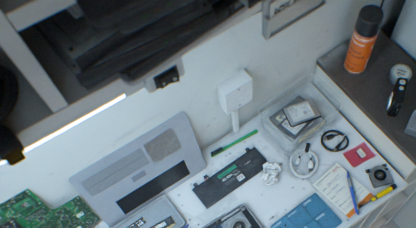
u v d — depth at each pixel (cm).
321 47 122.7
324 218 117.9
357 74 123.6
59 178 97.1
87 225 111.4
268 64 112.6
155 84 42.6
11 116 37.4
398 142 116.1
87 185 103.2
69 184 101.0
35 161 88.5
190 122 111.2
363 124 125.1
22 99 38.1
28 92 38.3
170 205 119.2
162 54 37.8
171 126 106.2
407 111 119.5
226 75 105.0
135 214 117.5
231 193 120.9
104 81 38.7
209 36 41.7
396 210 179.6
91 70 33.4
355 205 118.2
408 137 116.6
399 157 119.7
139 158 106.9
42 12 30.3
